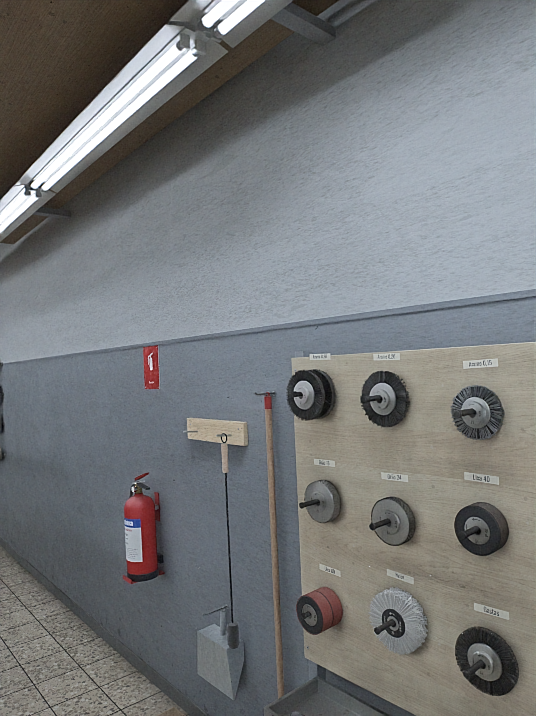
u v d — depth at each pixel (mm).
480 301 1283
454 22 1318
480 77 1271
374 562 1423
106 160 2664
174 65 1636
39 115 2153
